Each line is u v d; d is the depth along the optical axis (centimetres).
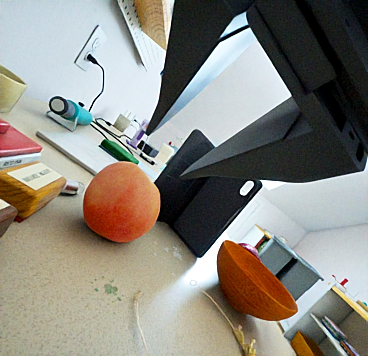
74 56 53.3
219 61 8.9
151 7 49.4
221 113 244.4
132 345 13.4
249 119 233.2
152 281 20.2
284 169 7.9
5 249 13.2
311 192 268.3
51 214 18.8
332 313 214.8
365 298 215.3
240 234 329.1
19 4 34.1
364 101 5.3
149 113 181.2
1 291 11.1
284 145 7.3
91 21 50.5
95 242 19.5
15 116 32.0
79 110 44.5
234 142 11.0
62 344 10.9
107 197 17.8
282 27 5.5
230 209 31.4
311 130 6.5
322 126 6.2
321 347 218.3
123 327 14.1
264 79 195.4
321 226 306.3
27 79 45.2
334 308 213.7
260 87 202.4
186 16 6.6
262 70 190.6
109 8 53.0
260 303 22.6
